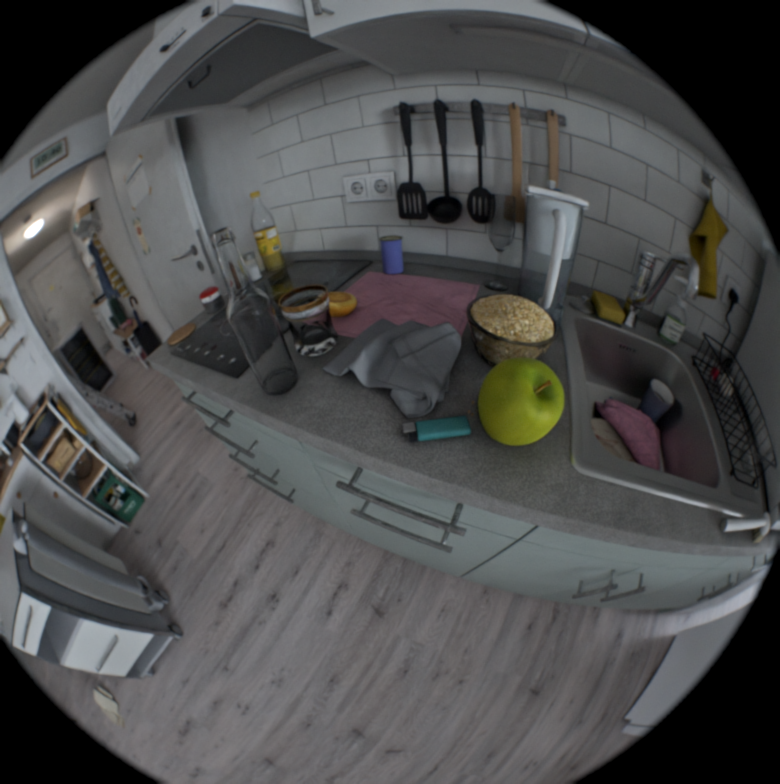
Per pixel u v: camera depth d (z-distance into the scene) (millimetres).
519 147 331
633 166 209
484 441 292
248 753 296
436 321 467
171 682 516
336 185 615
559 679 448
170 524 1151
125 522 1146
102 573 517
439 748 347
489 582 679
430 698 548
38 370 702
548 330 305
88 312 2833
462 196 509
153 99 159
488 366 374
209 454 1465
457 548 519
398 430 320
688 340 352
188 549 1054
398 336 417
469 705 489
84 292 2631
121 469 1358
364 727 471
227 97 326
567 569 375
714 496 132
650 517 174
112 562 657
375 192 585
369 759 334
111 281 1686
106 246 1520
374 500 372
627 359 428
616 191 287
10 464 416
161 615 782
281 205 728
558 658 526
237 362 455
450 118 364
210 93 265
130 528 1120
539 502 231
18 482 444
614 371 465
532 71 158
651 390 366
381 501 369
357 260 736
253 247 925
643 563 241
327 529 1110
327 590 920
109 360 2821
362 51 186
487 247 577
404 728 454
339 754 358
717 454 165
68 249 1998
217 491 1287
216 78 206
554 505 224
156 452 1519
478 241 577
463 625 750
